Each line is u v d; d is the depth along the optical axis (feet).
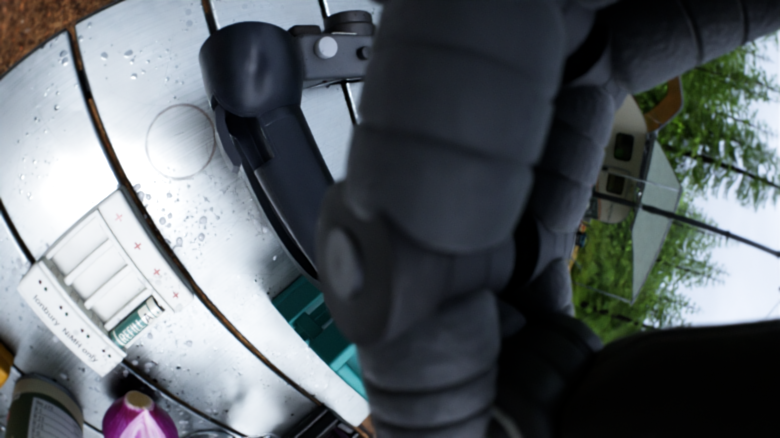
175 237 0.504
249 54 0.280
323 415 0.987
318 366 0.962
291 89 0.359
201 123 0.489
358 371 1.099
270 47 0.292
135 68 0.327
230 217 0.605
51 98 0.189
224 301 0.633
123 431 0.276
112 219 0.331
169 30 0.350
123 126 0.350
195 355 0.579
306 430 0.928
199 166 0.514
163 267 0.433
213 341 0.621
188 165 0.493
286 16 0.540
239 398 0.709
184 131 0.464
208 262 0.581
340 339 0.591
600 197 3.709
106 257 0.350
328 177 0.424
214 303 0.611
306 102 0.675
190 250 0.539
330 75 0.500
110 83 0.294
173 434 0.395
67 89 0.215
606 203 14.013
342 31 0.534
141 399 0.370
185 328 0.551
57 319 0.229
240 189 0.608
